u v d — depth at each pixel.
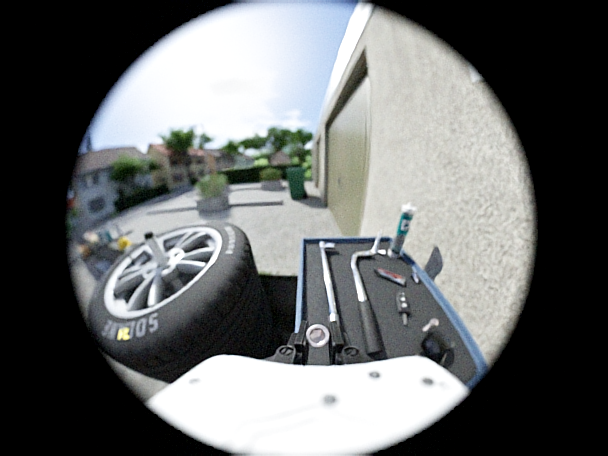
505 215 0.104
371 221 0.915
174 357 0.111
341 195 2.173
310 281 0.401
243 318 0.274
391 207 0.657
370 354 0.184
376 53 0.370
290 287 0.838
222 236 0.407
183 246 0.369
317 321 0.280
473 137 0.150
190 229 0.477
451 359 0.110
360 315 0.265
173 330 0.128
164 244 0.406
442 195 0.318
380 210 0.780
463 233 0.241
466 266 0.220
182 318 0.149
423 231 0.424
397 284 0.354
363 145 1.161
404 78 0.304
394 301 0.302
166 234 0.431
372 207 0.892
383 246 0.552
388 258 0.475
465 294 0.204
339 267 0.452
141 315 0.123
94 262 0.977
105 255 1.068
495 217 0.134
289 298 0.898
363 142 1.150
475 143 0.151
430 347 0.141
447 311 0.219
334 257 0.504
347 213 1.878
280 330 0.887
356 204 1.513
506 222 0.102
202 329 0.162
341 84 1.122
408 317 0.248
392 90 0.417
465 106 0.129
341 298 0.337
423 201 0.417
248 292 0.303
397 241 0.448
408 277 0.371
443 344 0.128
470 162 0.186
